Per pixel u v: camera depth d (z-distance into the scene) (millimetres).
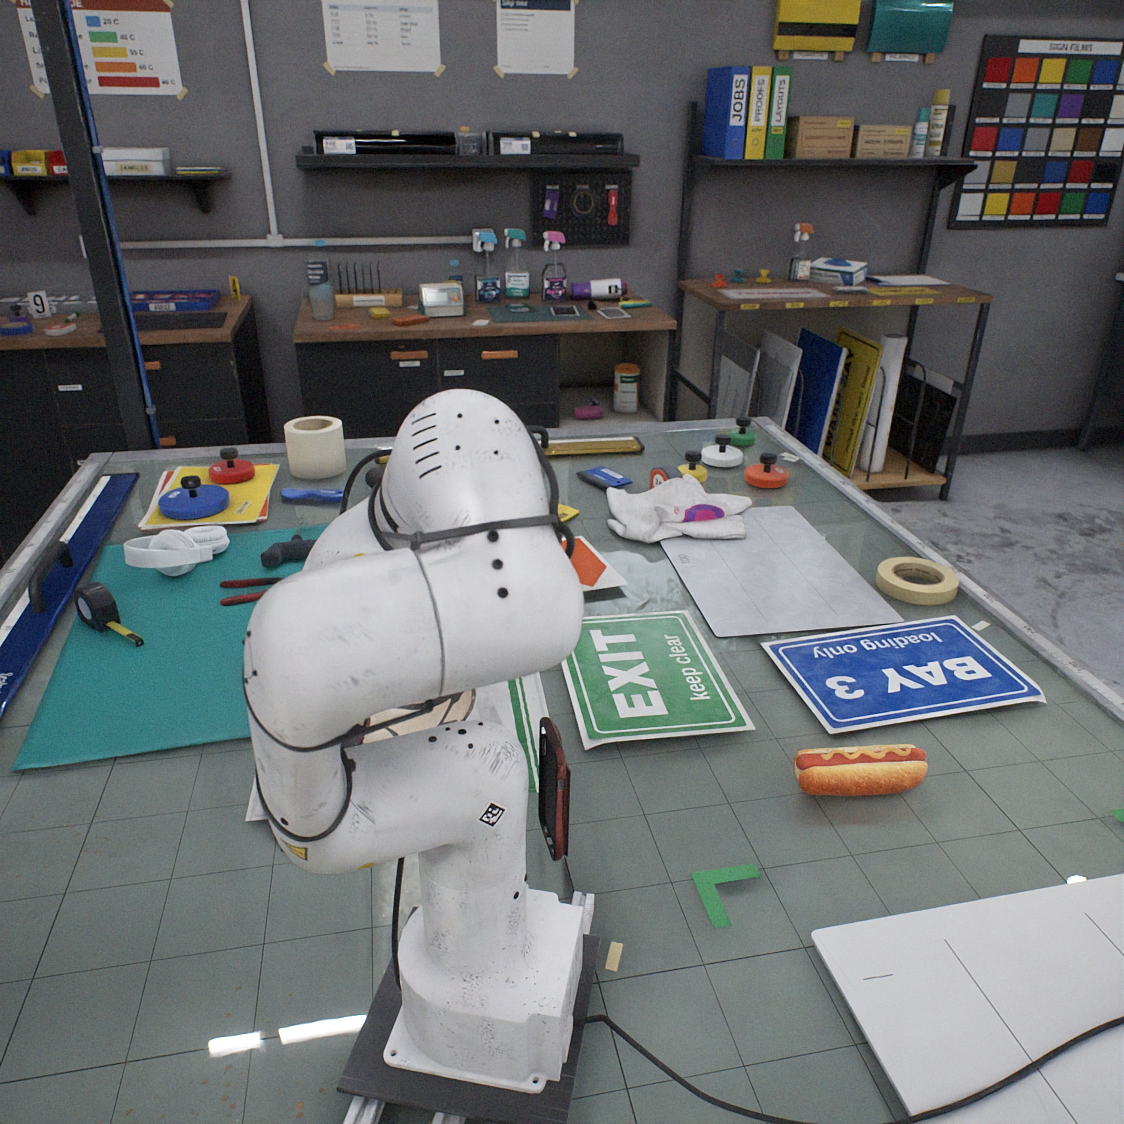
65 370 3007
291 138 3436
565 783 878
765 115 3446
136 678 1212
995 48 3789
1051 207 4153
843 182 3927
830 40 3626
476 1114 666
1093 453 4703
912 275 4117
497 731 625
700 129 3713
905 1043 744
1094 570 3502
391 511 528
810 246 4027
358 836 567
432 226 3677
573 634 469
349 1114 671
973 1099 697
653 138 3693
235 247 3568
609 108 3609
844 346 4089
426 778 589
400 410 3338
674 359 4086
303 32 3292
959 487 4259
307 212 3562
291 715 429
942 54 3769
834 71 3715
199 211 3486
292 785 475
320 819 514
